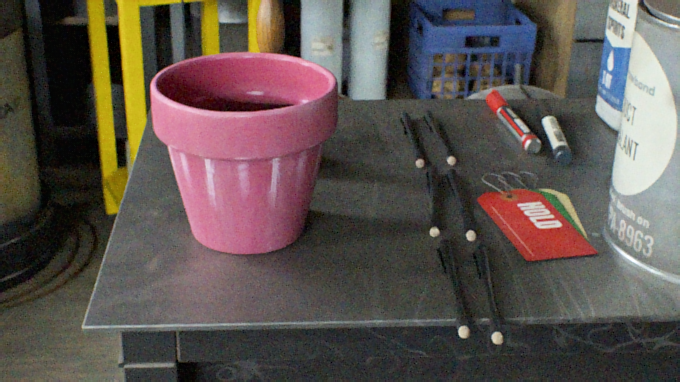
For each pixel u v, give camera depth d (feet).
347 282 2.378
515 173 2.987
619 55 3.226
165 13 11.653
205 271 2.414
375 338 2.324
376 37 9.817
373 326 2.232
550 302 2.311
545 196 2.828
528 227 2.645
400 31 12.115
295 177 2.408
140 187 2.847
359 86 10.044
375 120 3.373
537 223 2.667
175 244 2.537
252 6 7.559
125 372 2.320
